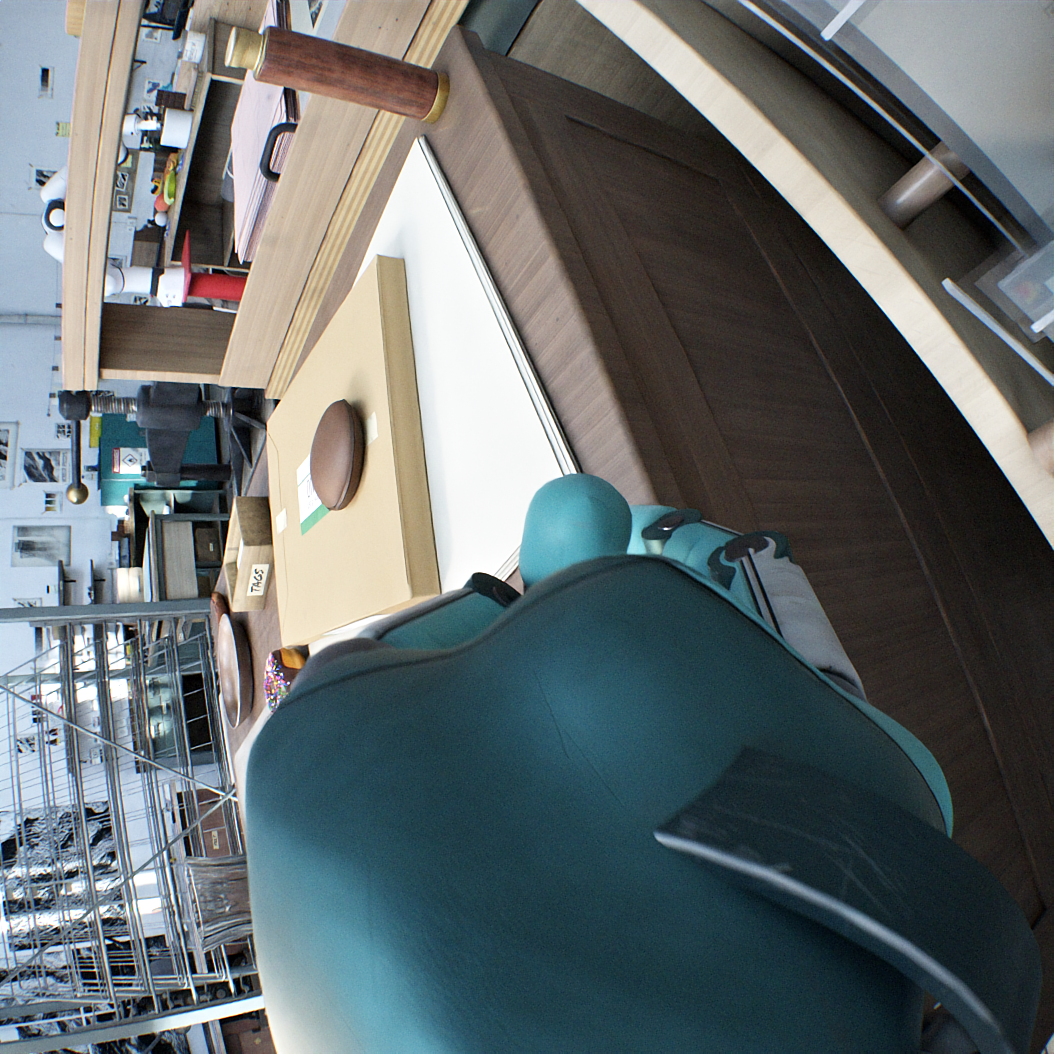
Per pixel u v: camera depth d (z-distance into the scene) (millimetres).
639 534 183
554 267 400
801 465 463
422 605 118
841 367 576
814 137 267
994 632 515
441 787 60
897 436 575
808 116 287
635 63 676
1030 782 447
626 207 515
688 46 240
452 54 508
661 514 185
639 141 593
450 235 493
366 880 55
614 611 68
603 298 424
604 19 253
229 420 1393
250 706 1138
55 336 5862
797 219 724
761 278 585
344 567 613
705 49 250
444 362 502
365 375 563
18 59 3993
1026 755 460
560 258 400
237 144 1172
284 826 63
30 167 4872
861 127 368
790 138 240
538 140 491
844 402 551
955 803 388
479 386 460
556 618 71
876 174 306
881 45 192
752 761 58
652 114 748
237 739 1300
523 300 428
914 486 547
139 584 3826
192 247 2985
